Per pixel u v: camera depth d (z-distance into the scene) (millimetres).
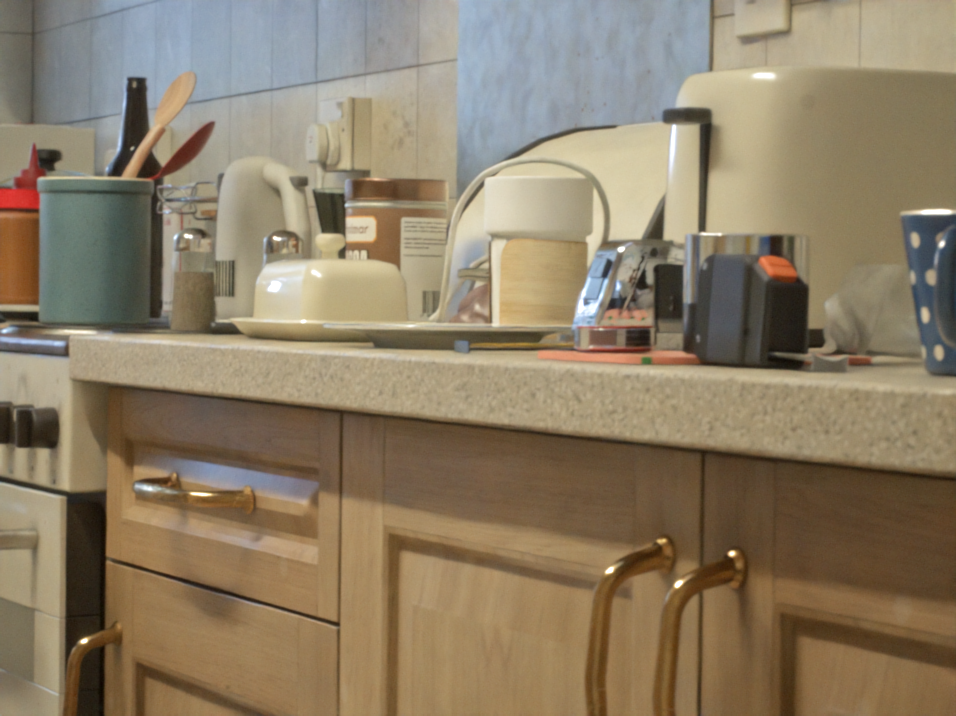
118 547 2322
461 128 3081
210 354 2030
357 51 3351
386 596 1833
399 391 1729
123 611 2310
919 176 1905
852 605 1336
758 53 2529
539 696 1634
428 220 2304
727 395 1376
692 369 1455
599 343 1593
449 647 1745
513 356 1705
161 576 2229
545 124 2898
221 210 3156
